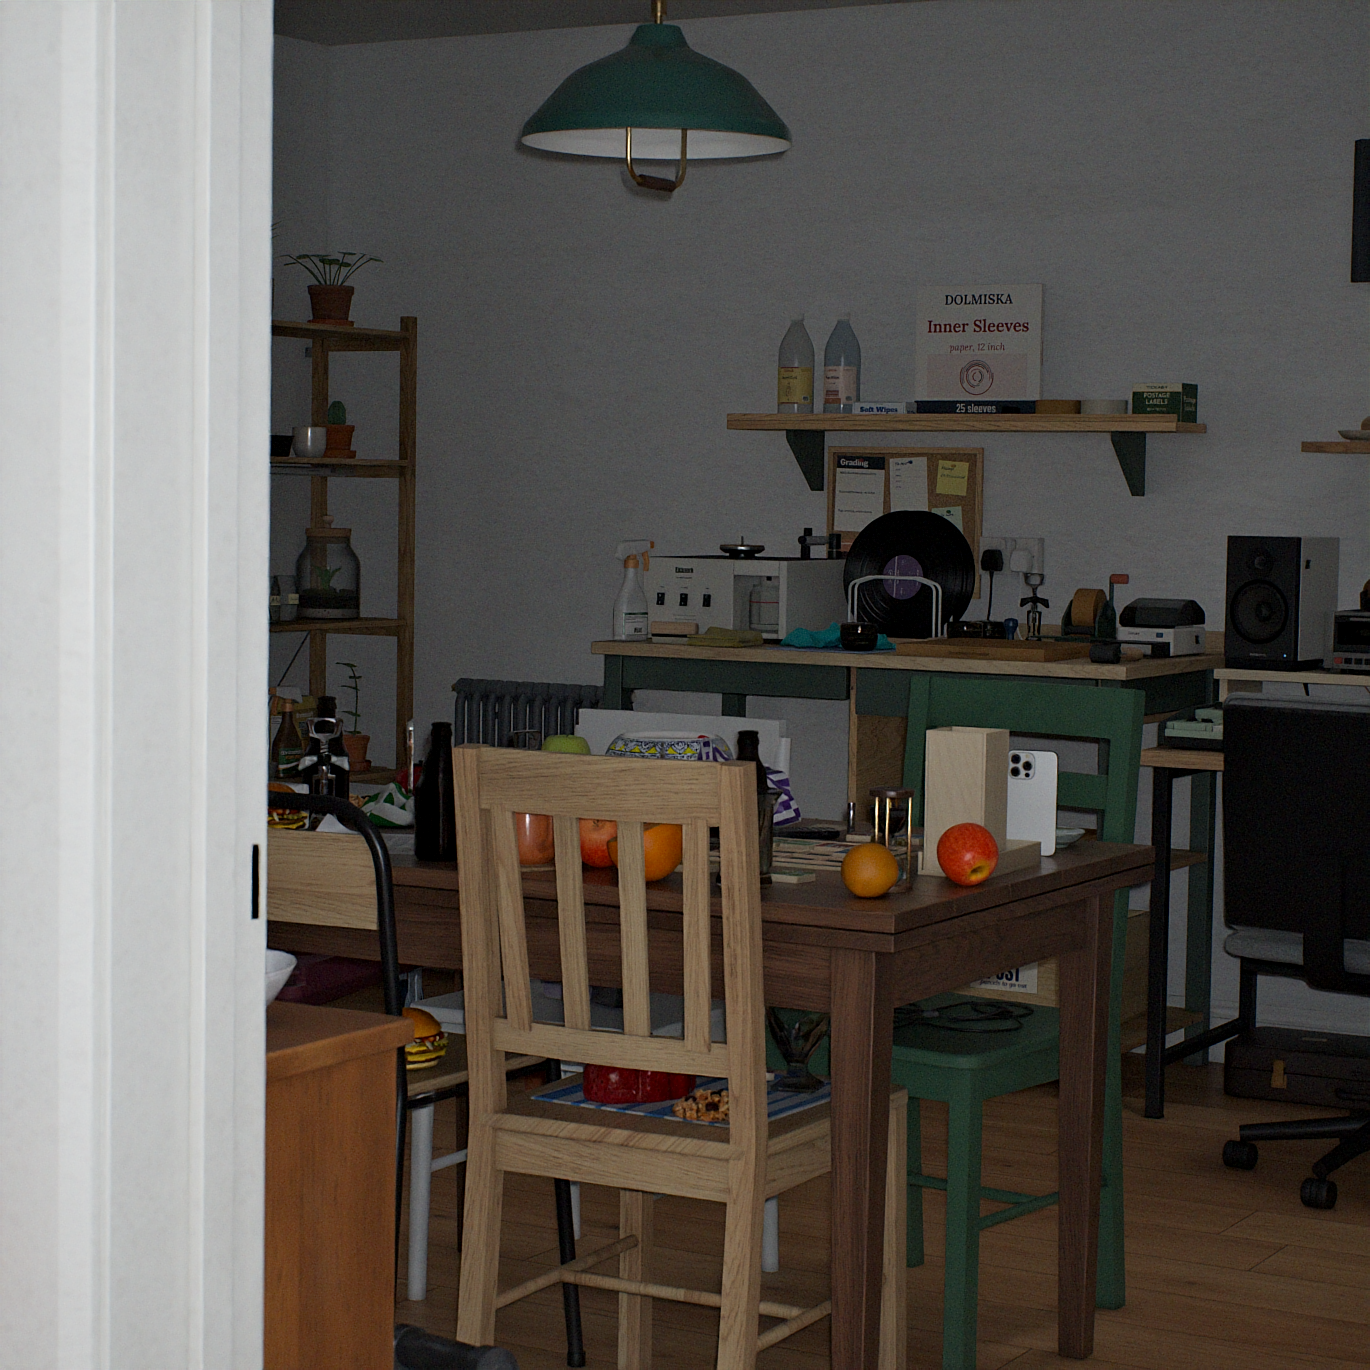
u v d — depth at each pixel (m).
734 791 3.494
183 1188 1.892
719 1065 3.574
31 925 1.829
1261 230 6.411
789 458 7.016
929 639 6.570
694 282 7.123
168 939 1.868
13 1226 1.849
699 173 7.102
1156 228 6.530
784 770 4.677
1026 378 6.644
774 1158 3.624
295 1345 2.356
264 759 1.943
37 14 1.792
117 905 1.824
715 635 6.493
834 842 4.160
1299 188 6.364
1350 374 6.327
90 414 1.794
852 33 6.880
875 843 3.672
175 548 1.856
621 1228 4.124
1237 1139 5.754
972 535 6.777
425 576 7.559
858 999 3.610
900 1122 3.925
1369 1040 6.223
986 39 6.712
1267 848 5.236
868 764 6.348
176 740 1.865
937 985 3.801
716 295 7.094
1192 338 6.501
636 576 6.597
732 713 7.029
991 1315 4.494
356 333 7.271
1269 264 6.405
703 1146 3.590
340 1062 2.390
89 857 1.812
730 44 7.043
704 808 3.521
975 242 6.750
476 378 7.451
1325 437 6.361
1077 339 6.636
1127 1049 6.098
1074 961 4.234
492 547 7.451
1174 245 6.511
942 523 6.692
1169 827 5.906
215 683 1.877
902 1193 3.939
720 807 3.507
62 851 1.815
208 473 1.862
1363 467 6.323
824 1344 4.326
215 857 1.885
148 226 1.820
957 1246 4.183
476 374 7.451
